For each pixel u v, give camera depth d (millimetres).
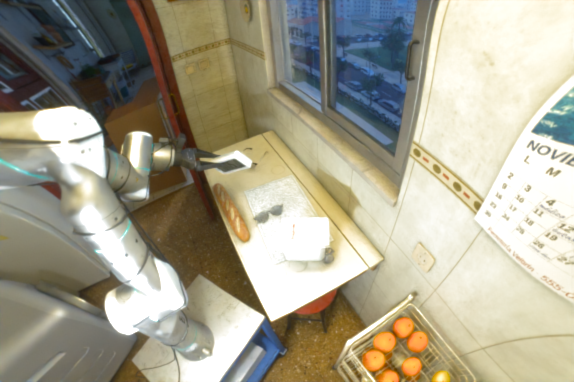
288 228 806
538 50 290
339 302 1618
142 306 481
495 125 379
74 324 980
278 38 1165
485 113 388
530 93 310
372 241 1029
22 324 893
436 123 519
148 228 2117
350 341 735
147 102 1866
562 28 273
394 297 1022
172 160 839
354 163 906
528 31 292
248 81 1691
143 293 478
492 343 552
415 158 633
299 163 1391
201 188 1883
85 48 3956
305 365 1350
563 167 304
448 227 608
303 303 886
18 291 1002
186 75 1710
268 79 1353
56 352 946
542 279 383
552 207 332
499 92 346
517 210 387
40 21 3087
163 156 801
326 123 1071
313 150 1202
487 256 502
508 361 527
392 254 922
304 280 947
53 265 1391
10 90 2232
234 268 1830
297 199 1213
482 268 526
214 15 1488
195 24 1468
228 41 1689
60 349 956
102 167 363
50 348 925
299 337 1476
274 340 1079
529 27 290
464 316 633
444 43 395
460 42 366
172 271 574
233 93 2024
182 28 1441
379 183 833
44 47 2678
